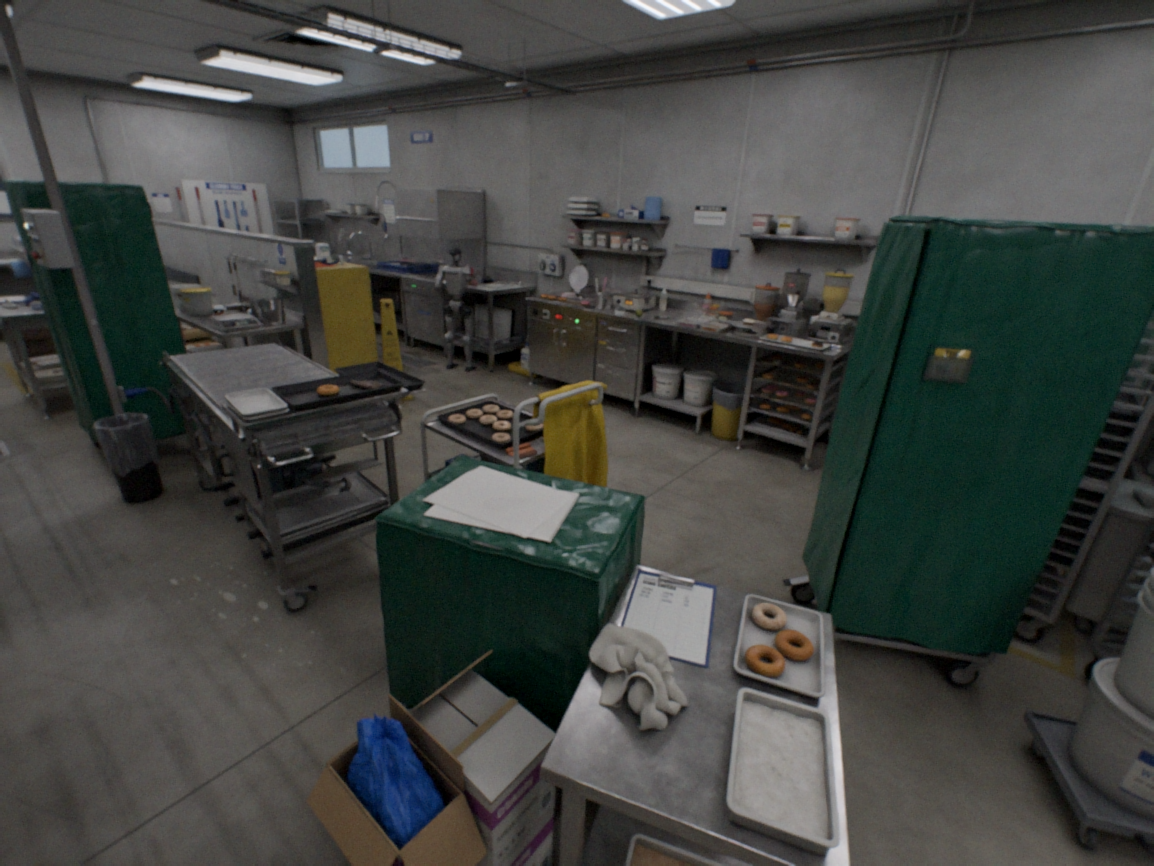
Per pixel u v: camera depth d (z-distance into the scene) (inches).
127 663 86.88
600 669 50.22
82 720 77.33
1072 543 90.73
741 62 164.33
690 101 181.71
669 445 175.62
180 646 90.53
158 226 230.56
